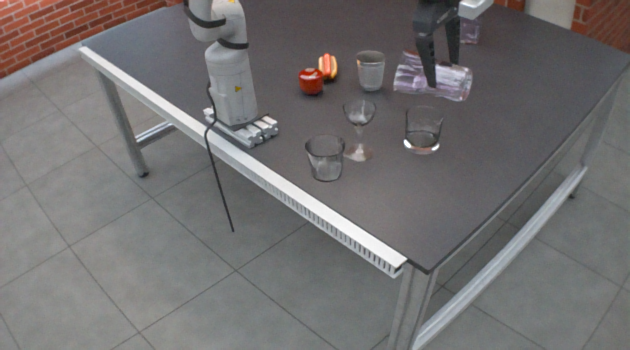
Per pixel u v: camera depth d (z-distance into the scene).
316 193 1.027
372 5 1.785
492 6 1.746
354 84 1.343
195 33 0.994
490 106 1.218
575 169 1.785
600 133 1.654
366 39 1.555
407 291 0.971
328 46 1.533
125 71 1.535
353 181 1.045
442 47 1.484
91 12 3.649
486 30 1.573
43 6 3.326
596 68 1.348
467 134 1.135
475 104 1.229
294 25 1.682
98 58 1.650
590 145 1.727
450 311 1.385
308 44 1.555
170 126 2.253
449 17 0.733
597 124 1.645
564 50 1.445
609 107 1.560
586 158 1.783
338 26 1.649
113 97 1.977
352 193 1.018
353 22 1.668
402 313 1.048
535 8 1.781
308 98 1.306
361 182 1.041
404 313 1.060
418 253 0.880
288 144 1.161
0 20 3.132
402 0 1.813
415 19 0.706
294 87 1.355
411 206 0.973
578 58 1.400
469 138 1.123
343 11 1.753
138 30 1.798
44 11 3.356
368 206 0.985
